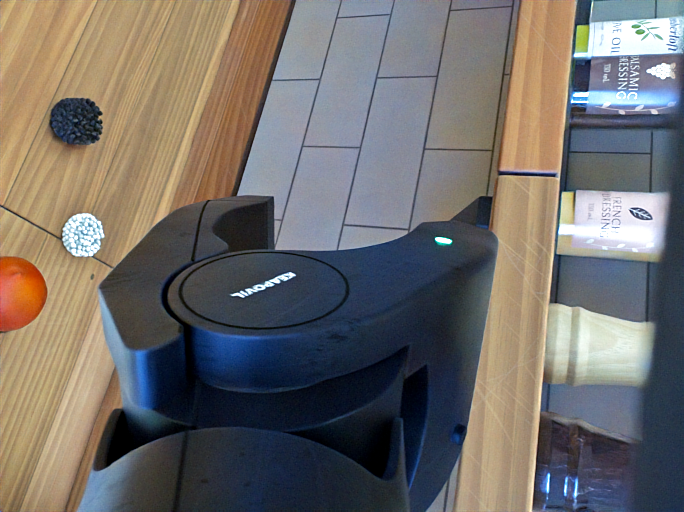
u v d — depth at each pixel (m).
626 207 0.412
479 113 0.619
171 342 0.102
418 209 0.595
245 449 0.090
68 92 0.528
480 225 0.336
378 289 0.125
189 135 0.708
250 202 0.190
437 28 0.683
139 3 0.606
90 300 0.576
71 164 0.539
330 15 0.746
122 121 0.597
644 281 0.501
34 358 0.519
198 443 0.091
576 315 0.360
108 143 0.581
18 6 0.473
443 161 0.609
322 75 0.709
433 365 0.139
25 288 0.422
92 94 0.555
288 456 0.090
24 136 0.489
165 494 0.082
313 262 0.136
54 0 0.506
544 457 0.285
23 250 0.498
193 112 0.712
